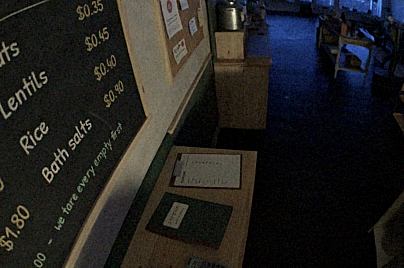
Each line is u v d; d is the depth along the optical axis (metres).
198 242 0.841
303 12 8.336
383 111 2.813
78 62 0.551
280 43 5.062
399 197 1.203
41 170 0.459
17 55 0.354
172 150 1.281
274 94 3.324
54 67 0.470
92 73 0.617
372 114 2.782
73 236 0.557
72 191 0.567
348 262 1.413
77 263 0.572
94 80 0.631
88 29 0.560
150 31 0.954
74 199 0.574
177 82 1.354
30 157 0.425
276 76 3.755
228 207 0.952
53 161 0.499
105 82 0.685
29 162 0.422
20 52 0.360
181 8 1.247
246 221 0.916
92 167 0.656
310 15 7.895
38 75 0.425
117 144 0.786
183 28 1.321
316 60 4.231
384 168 2.056
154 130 1.107
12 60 0.344
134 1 0.781
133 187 0.937
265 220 1.862
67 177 0.549
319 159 2.300
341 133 2.561
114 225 0.795
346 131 2.578
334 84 3.460
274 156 2.410
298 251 1.594
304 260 1.523
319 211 1.841
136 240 0.885
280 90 3.399
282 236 1.722
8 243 0.335
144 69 0.952
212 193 1.043
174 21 1.151
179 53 1.285
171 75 1.198
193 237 0.860
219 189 1.056
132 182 0.928
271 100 3.209
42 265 0.421
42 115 0.455
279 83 3.565
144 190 0.998
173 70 1.241
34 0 0.349
